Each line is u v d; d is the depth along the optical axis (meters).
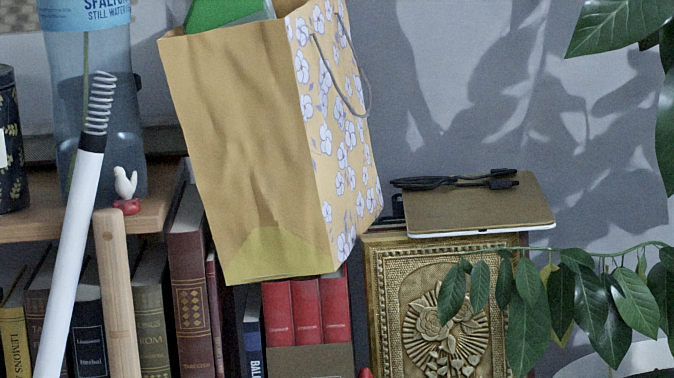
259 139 1.594
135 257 2.005
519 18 1.931
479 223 1.664
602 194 1.986
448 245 1.671
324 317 1.642
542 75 1.948
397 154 1.973
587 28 1.614
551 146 1.970
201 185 1.622
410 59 1.943
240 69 1.580
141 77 1.820
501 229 1.653
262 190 1.606
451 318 1.572
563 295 1.608
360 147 1.716
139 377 1.618
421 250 1.673
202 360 1.644
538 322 1.607
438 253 1.673
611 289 1.645
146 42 1.823
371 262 1.674
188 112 1.603
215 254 1.654
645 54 1.942
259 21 1.560
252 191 1.613
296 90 1.566
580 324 1.618
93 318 1.638
